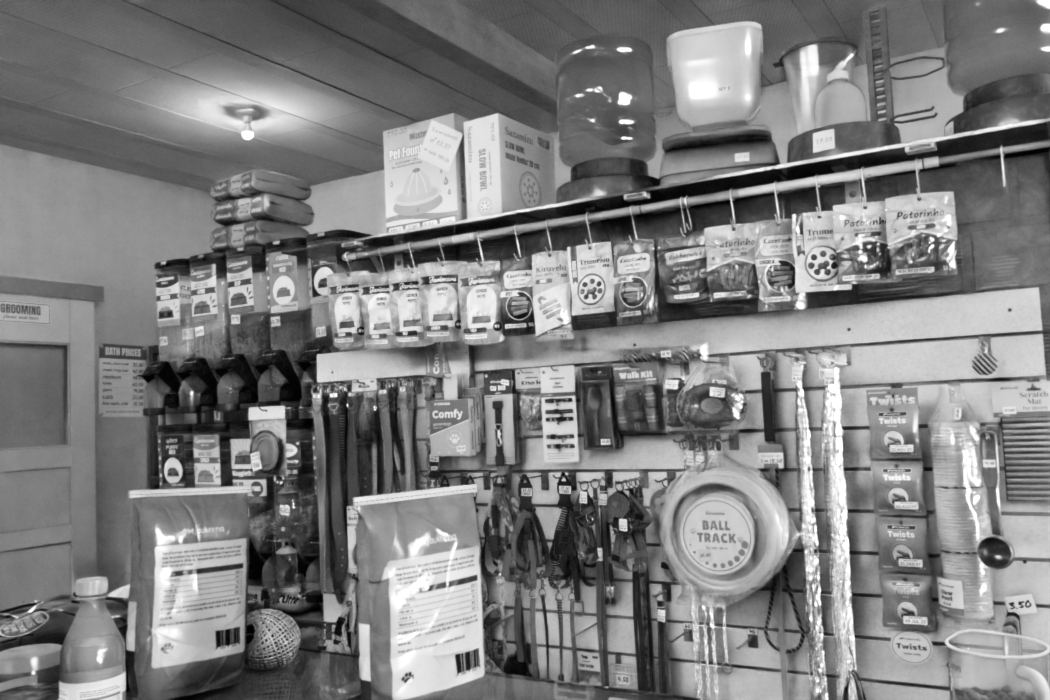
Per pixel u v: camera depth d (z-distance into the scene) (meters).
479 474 2.760
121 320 5.860
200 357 3.783
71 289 5.515
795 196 2.348
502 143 2.604
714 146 2.250
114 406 5.770
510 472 2.668
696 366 2.424
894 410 2.086
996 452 1.920
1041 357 2.018
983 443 1.936
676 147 2.274
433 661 1.130
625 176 2.376
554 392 2.549
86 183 5.717
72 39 3.894
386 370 2.958
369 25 3.890
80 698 1.015
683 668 2.411
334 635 3.028
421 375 2.903
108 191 5.847
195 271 3.891
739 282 2.200
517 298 2.517
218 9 3.679
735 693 2.338
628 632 2.494
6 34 3.825
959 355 2.102
